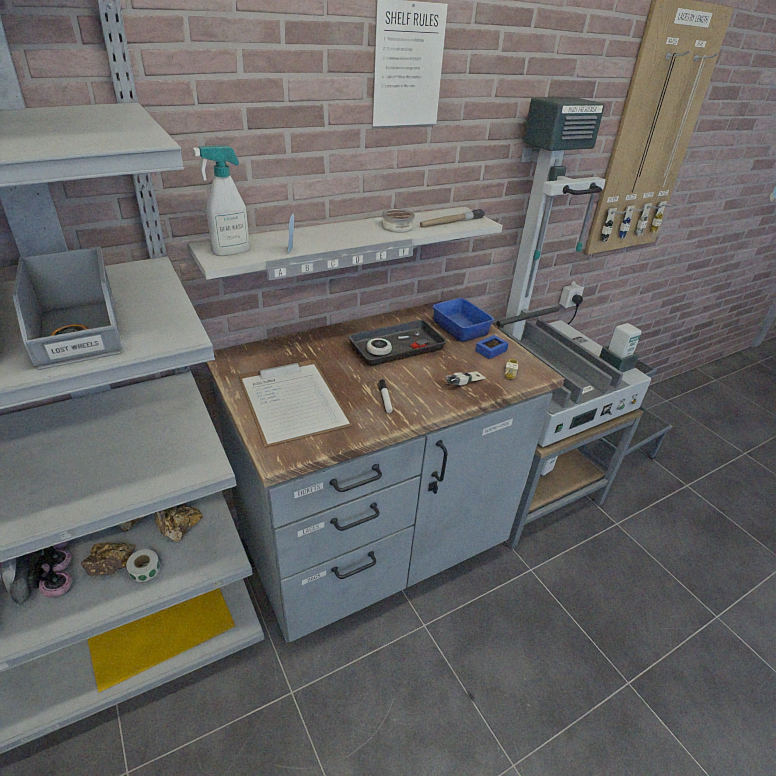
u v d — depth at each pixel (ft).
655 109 6.192
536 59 5.131
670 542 7.168
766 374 10.864
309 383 4.753
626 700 5.430
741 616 6.277
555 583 6.565
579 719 5.266
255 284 4.998
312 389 4.682
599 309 8.016
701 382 10.477
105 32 3.360
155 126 2.985
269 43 3.945
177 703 5.188
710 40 6.011
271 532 4.355
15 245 3.838
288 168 4.547
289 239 4.293
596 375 6.062
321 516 4.454
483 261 6.280
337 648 5.756
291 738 4.998
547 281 7.070
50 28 3.264
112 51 3.436
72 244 4.032
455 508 5.486
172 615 5.468
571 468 7.436
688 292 9.099
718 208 8.136
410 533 5.319
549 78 5.332
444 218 5.116
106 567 4.472
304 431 4.222
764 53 6.713
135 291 3.823
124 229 4.159
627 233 7.224
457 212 5.492
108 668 4.978
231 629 5.395
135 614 4.294
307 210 4.840
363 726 5.123
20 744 4.474
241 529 6.472
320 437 4.195
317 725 5.108
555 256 6.874
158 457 4.096
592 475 7.341
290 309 5.341
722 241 8.723
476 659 5.733
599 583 6.592
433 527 5.479
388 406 4.477
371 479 4.302
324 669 5.561
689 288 9.025
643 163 6.479
